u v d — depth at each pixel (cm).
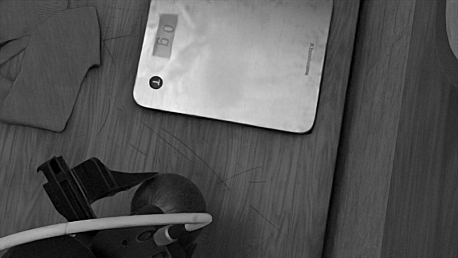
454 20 27.0
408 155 45.5
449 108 38.0
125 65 85.8
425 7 47.9
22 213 83.0
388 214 48.3
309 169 83.9
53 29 85.6
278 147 84.3
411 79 48.4
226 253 82.3
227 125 84.7
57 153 84.1
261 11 84.6
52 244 37.3
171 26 84.3
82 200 49.3
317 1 84.8
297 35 84.1
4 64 85.8
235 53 83.8
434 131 40.2
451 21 27.0
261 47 83.9
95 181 48.9
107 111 84.9
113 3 87.0
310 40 84.0
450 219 34.5
